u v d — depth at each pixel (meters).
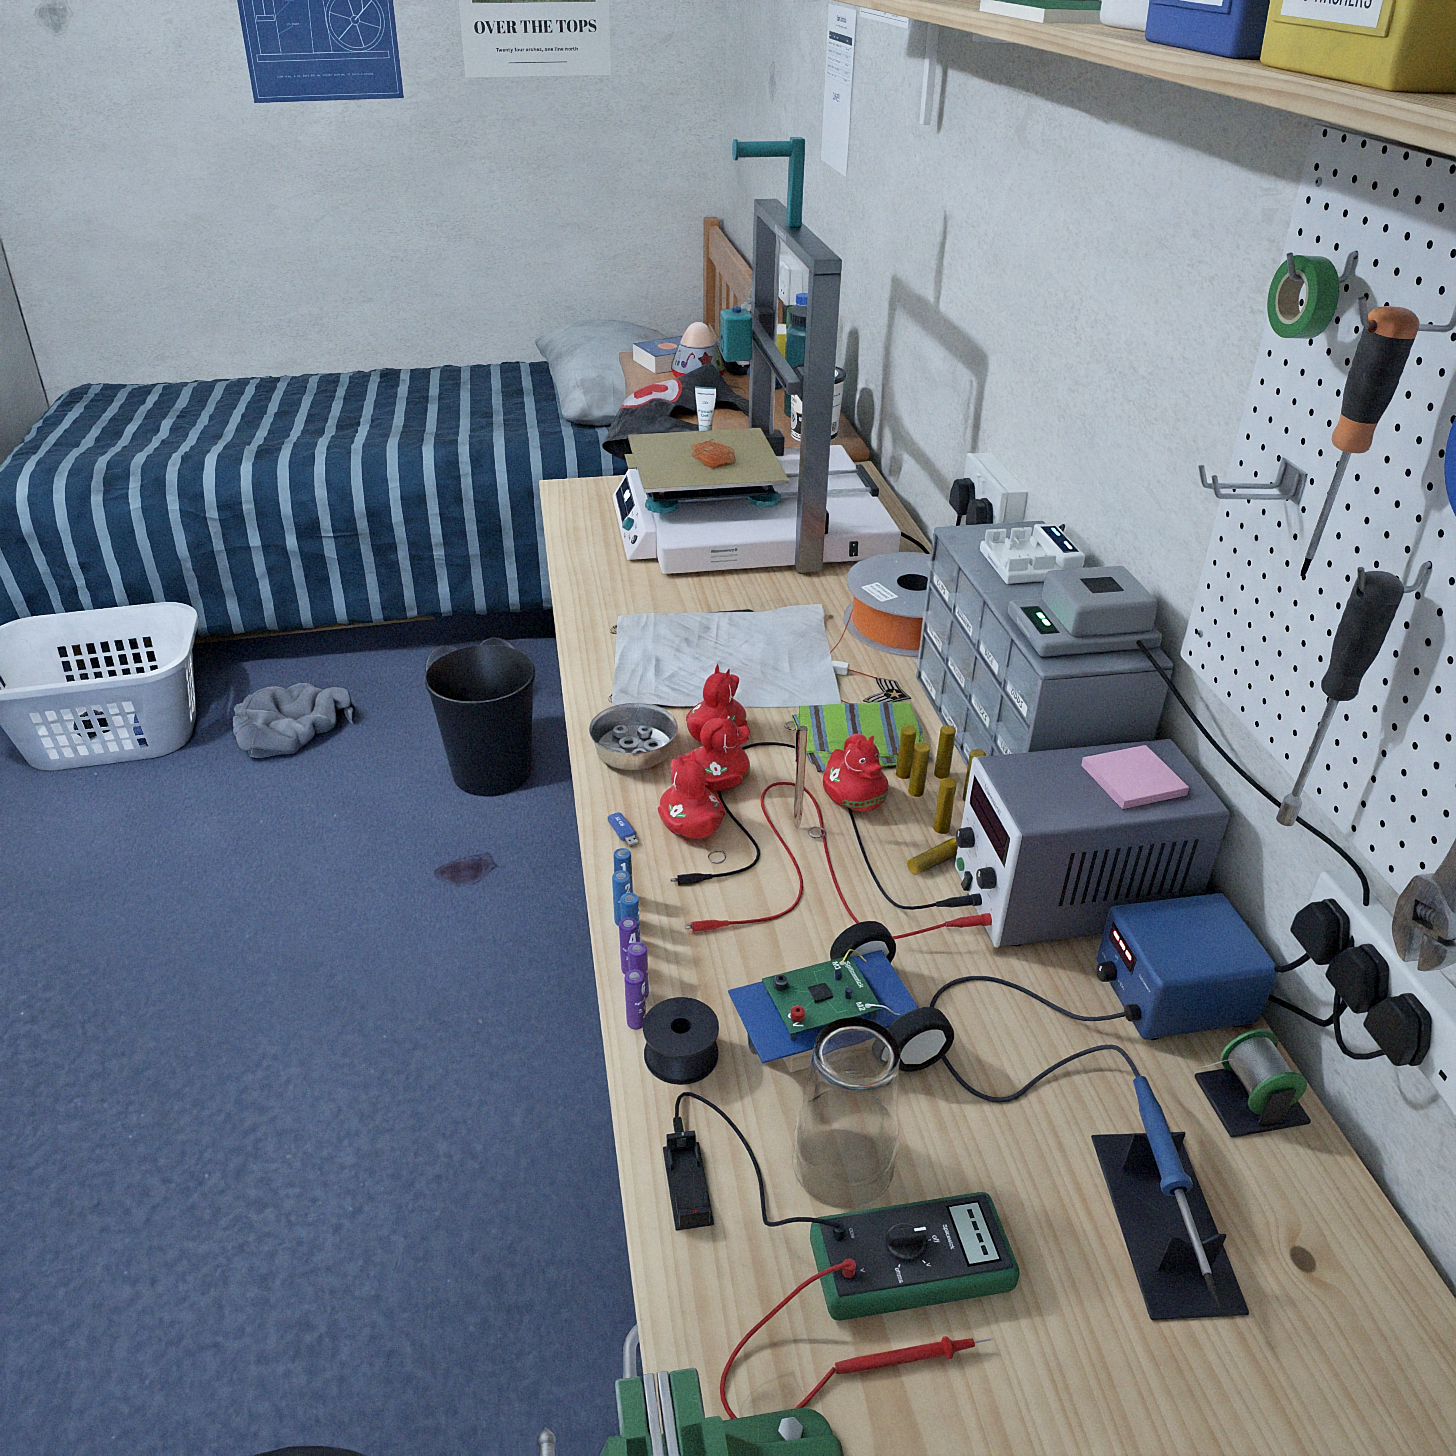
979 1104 1.063
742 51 3.196
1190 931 1.125
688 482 1.890
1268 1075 1.017
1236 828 1.204
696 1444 0.704
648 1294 0.912
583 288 3.740
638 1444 0.704
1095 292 1.393
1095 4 1.024
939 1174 1.003
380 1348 1.663
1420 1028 0.900
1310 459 0.972
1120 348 1.348
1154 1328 0.890
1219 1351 0.874
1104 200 1.349
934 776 1.465
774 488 2.039
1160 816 1.150
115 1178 1.881
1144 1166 1.003
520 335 3.790
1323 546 0.966
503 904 2.422
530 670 2.676
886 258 2.151
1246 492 1.066
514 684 2.753
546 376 3.521
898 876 1.314
